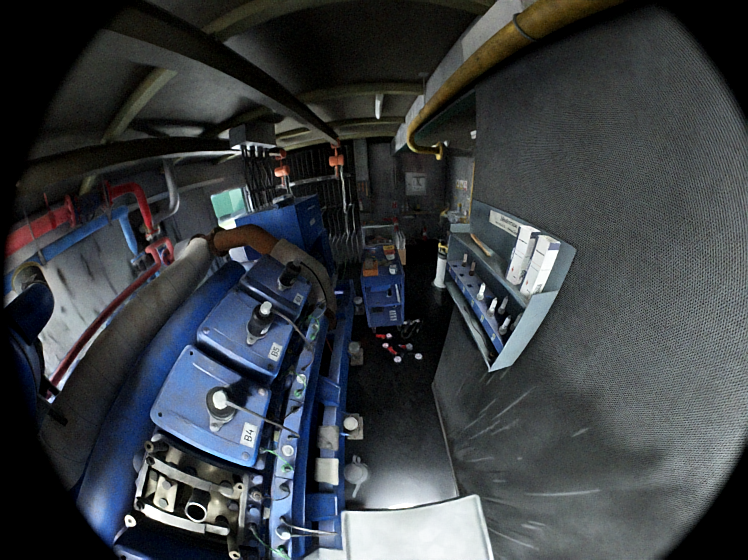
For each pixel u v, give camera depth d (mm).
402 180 4092
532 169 343
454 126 1335
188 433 125
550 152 268
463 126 1294
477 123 511
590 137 152
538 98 221
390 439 1239
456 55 417
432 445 1170
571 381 261
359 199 3460
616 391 140
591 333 230
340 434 1099
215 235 689
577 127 169
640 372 101
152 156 327
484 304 576
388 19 245
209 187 1610
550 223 331
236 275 595
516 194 432
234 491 138
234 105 609
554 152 256
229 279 554
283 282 561
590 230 224
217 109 541
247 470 206
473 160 1496
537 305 341
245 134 910
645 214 99
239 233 696
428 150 1453
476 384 753
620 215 149
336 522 464
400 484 893
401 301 2072
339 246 3639
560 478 170
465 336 893
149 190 669
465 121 1133
